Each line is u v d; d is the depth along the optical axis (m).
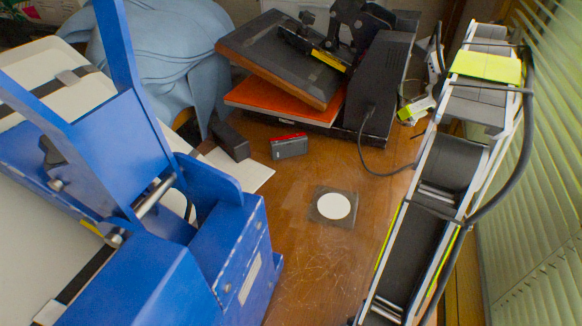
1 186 0.343
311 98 0.806
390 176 0.802
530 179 0.491
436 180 0.305
